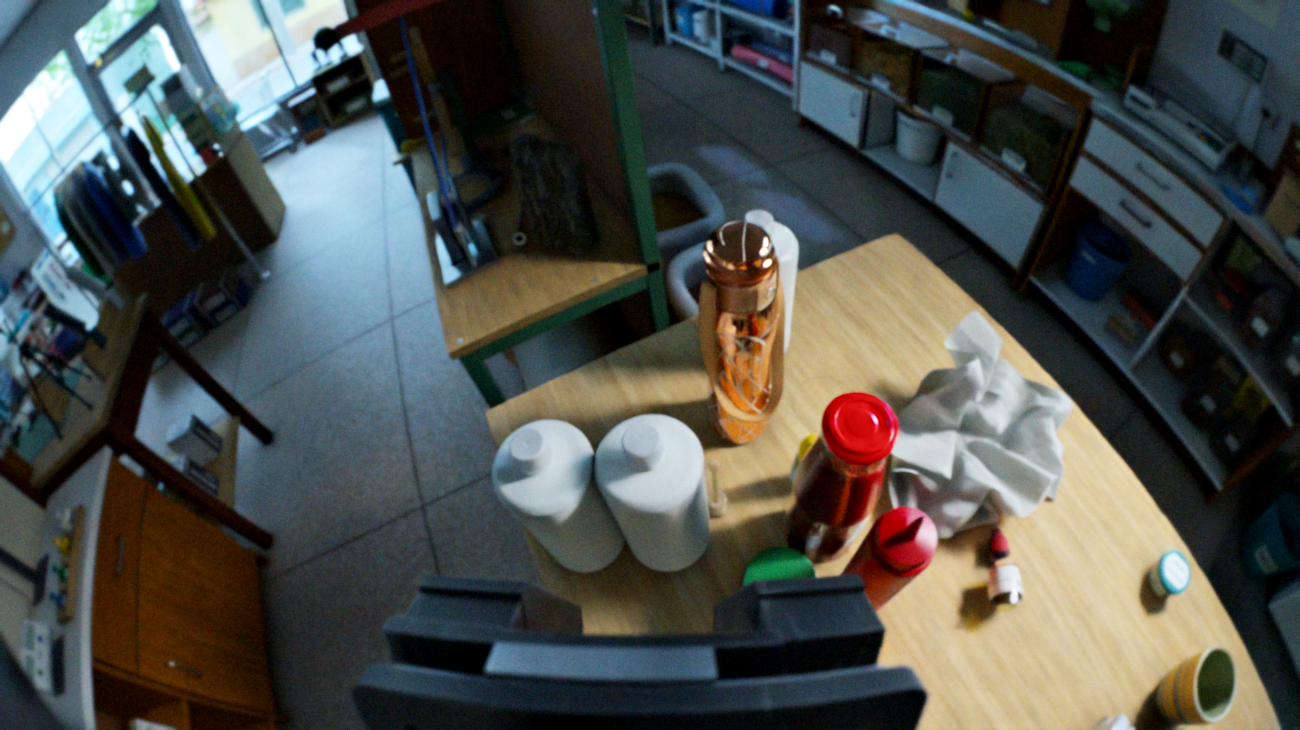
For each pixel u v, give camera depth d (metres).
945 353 0.653
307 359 2.033
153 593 0.826
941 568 0.492
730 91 3.086
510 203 1.000
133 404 0.984
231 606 1.137
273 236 2.758
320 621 1.334
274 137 3.858
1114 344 1.517
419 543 1.480
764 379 0.522
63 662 0.463
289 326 2.200
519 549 1.449
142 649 0.696
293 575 1.430
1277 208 0.703
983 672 0.421
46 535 0.662
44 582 0.571
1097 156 1.212
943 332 0.674
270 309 2.321
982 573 0.481
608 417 0.647
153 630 0.766
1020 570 0.475
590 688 0.076
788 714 0.072
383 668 0.074
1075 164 1.310
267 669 1.217
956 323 0.681
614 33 0.529
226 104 2.194
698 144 2.667
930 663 0.438
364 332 2.079
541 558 0.547
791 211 2.234
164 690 0.712
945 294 0.715
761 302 0.426
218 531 1.230
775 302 0.450
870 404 0.360
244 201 2.470
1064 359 1.632
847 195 2.282
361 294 2.246
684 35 3.577
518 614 0.102
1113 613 0.420
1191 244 1.004
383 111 2.115
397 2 0.428
